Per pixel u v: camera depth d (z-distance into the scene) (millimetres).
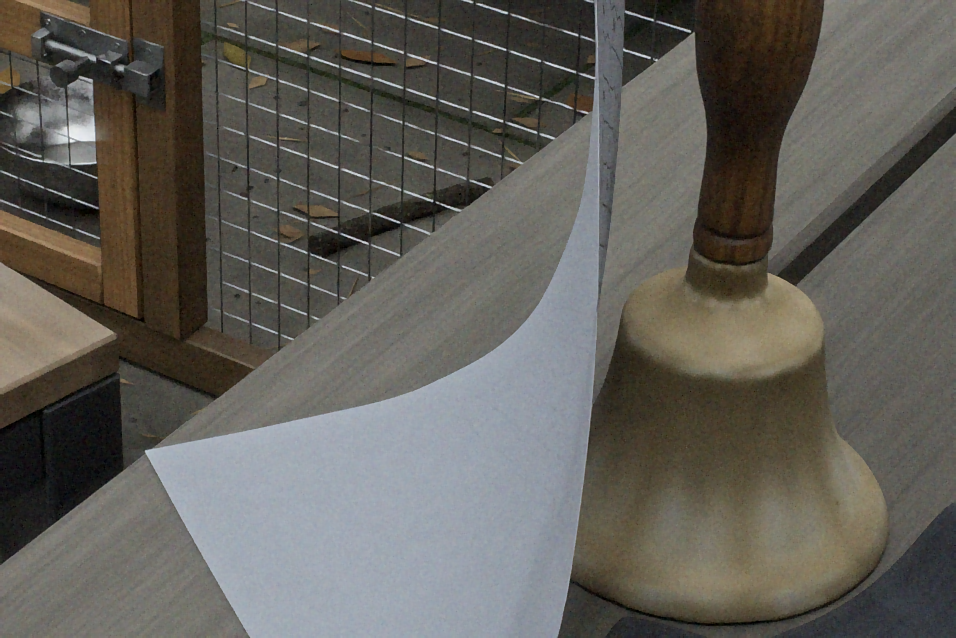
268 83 2331
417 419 637
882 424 649
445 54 2385
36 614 580
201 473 622
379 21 2435
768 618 584
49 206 2147
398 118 2286
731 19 540
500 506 577
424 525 596
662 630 578
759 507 584
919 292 700
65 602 584
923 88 794
